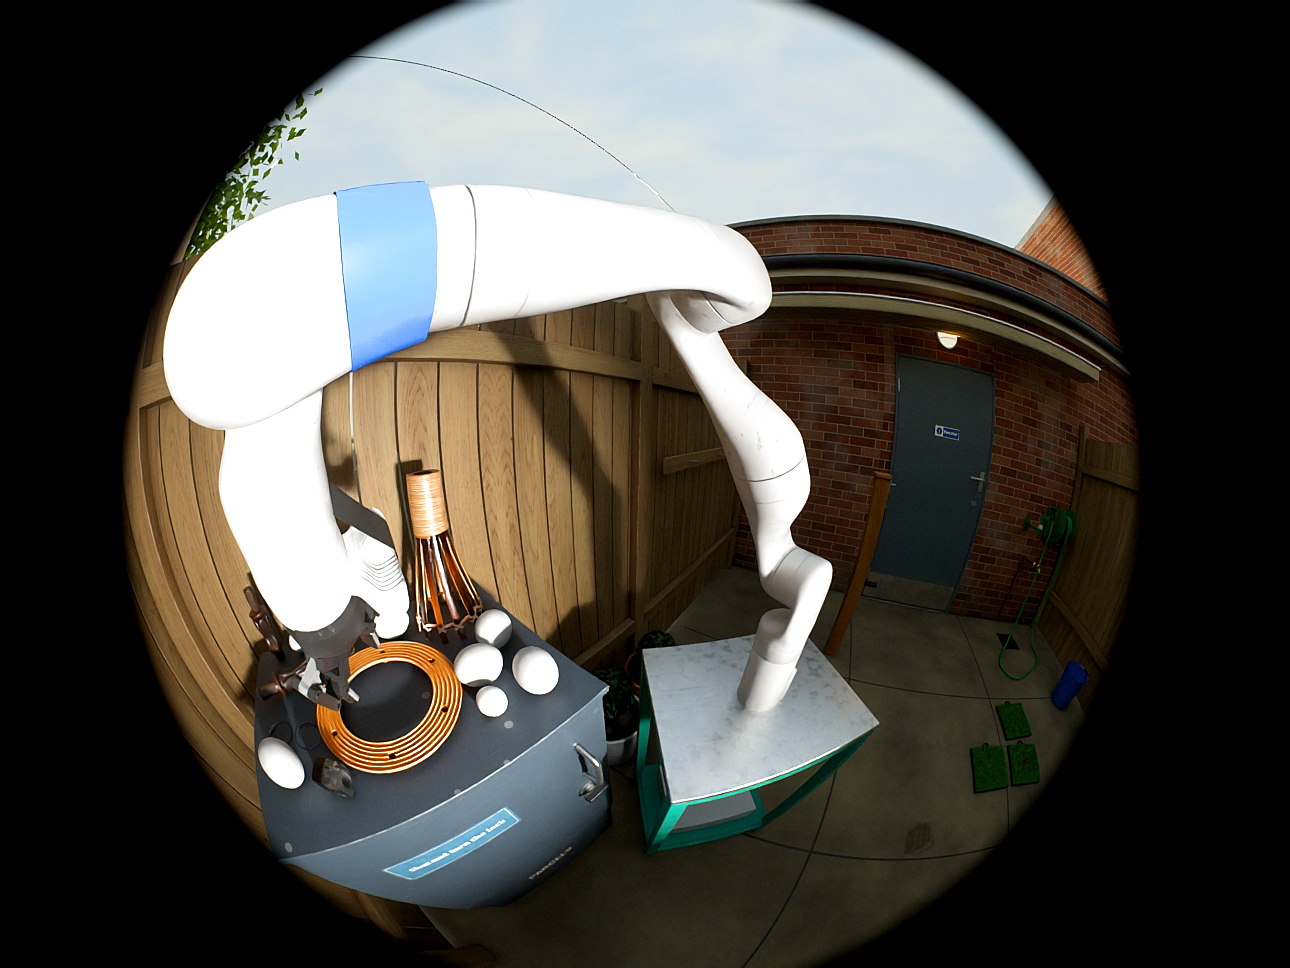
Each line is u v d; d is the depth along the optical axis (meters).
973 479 1.208
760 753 0.333
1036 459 0.706
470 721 0.265
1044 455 0.628
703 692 0.490
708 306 0.204
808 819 0.487
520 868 0.222
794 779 0.700
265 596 0.062
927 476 1.495
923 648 1.174
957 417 1.240
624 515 1.198
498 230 0.072
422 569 0.396
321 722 0.142
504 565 0.764
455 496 0.622
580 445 0.939
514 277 0.091
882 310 1.235
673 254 0.128
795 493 0.285
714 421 0.286
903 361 1.455
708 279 0.150
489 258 0.077
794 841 0.410
